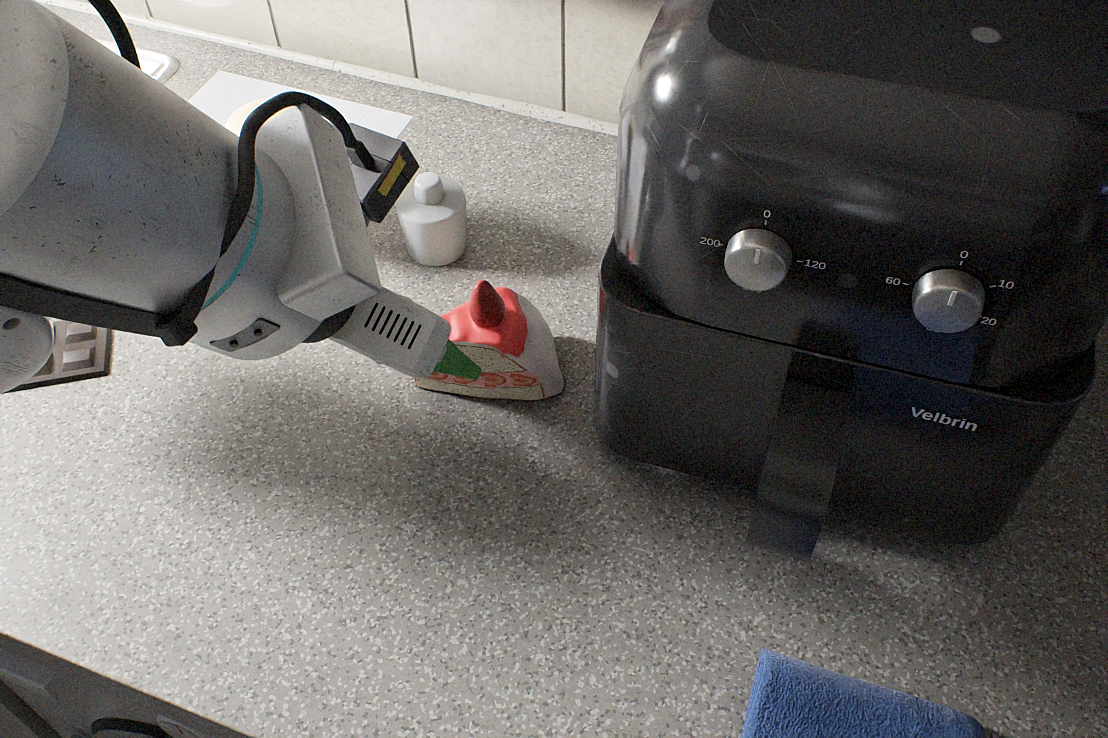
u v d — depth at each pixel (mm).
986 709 590
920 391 539
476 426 723
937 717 566
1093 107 444
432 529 670
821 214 474
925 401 543
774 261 486
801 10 495
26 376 458
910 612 629
